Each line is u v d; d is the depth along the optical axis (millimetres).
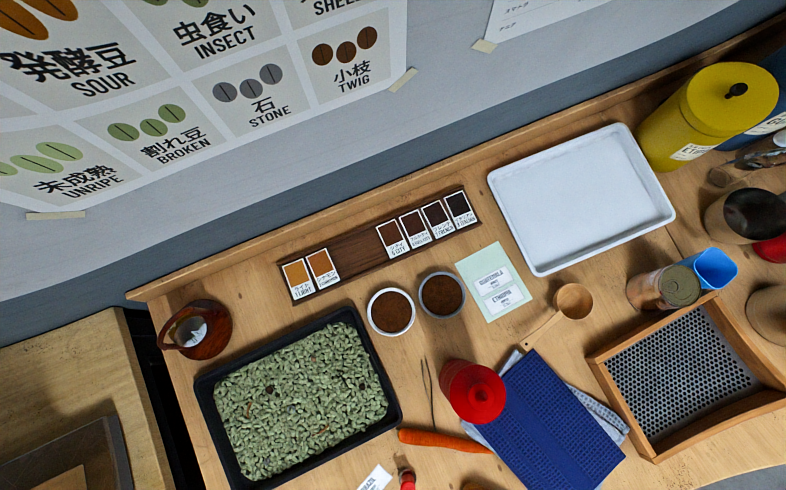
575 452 710
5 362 735
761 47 905
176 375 751
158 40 302
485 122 710
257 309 778
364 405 742
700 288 687
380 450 730
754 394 748
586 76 706
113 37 290
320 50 383
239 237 721
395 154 674
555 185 834
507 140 795
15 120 329
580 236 813
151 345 1179
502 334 774
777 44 905
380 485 717
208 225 626
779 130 867
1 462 706
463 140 743
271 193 617
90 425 672
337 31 370
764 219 793
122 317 770
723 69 699
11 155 357
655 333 768
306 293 771
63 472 660
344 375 752
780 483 1533
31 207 421
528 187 832
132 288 725
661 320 739
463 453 730
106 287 673
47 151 361
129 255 603
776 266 808
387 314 756
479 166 843
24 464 663
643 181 837
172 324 642
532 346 770
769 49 903
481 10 429
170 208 532
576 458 708
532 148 853
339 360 754
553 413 723
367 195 764
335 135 540
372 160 658
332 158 595
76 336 743
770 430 748
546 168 841
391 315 756
